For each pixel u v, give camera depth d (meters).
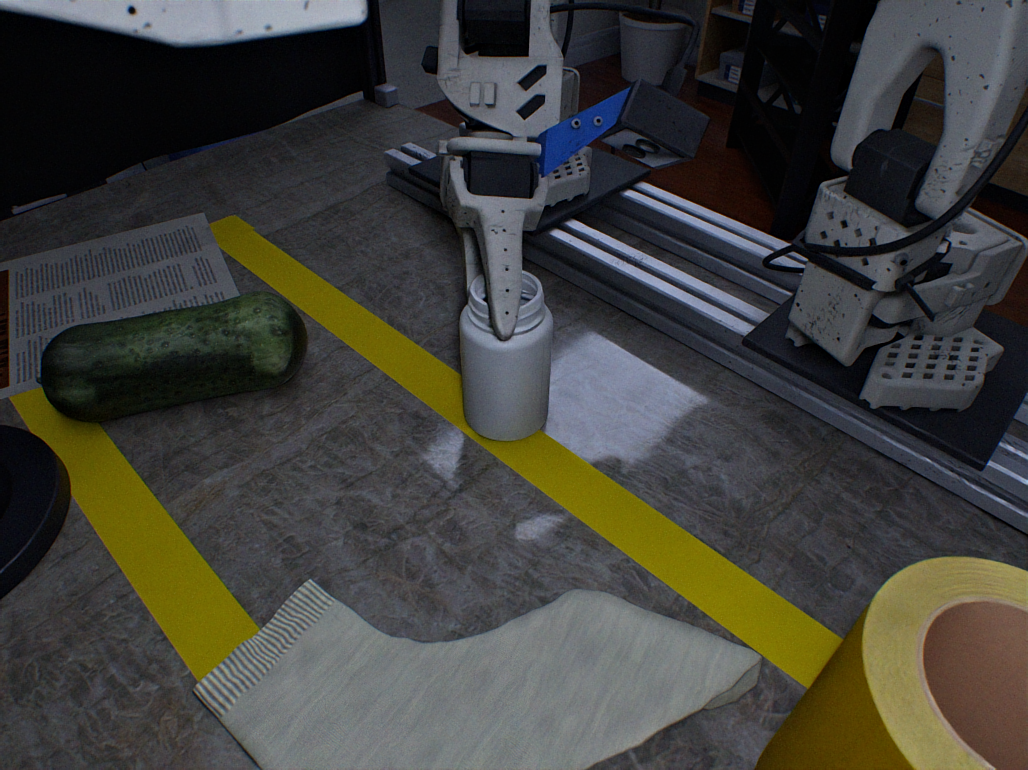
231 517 0.339
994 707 0.202
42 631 0.292
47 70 0.528
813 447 0.380
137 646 0.288
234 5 0.128
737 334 0.408
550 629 0.293
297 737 0.260
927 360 0.353
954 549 0.331
